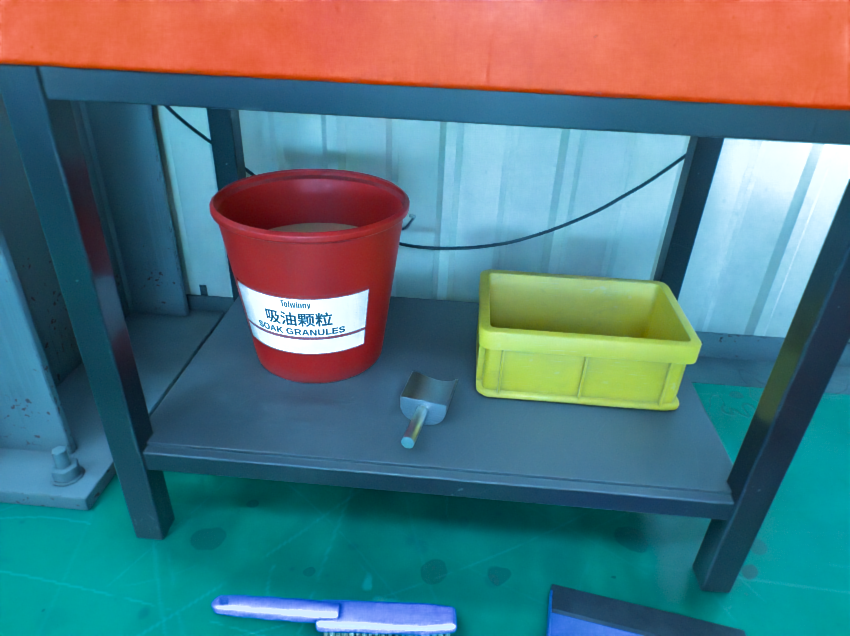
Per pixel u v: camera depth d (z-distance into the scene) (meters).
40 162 0.576
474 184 1.182
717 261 1.222
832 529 0.915
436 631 0.693
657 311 0.966
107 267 0.665
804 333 0.616
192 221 1.269
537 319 1.016
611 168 1.145
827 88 0.482
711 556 0.787
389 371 0.938
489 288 0.992
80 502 0.881
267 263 0.778
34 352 0.855
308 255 0.763
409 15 0.479
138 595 0.777
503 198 1.188
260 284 0.807
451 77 0.500
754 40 0.469
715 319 1.290
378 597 0.788
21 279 0.987
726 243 1.200
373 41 0.490
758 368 1.283
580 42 0.479
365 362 0.924
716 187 1.148
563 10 0.468
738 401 1.182
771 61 0.475
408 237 1.249
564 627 0.756
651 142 1.115
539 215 1.203
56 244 0.621
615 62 0.484
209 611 0.762
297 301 0.806
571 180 1.146
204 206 1.250
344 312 0.834
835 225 0.578
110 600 0.770
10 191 0.949
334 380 0.906
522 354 0.846
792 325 0.639
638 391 0.863
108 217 1.214
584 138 1.119
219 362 0.941
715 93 0.490
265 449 0.779
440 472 0.763
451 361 0.968
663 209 1.177
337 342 0.861
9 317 0.827
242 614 0.689
